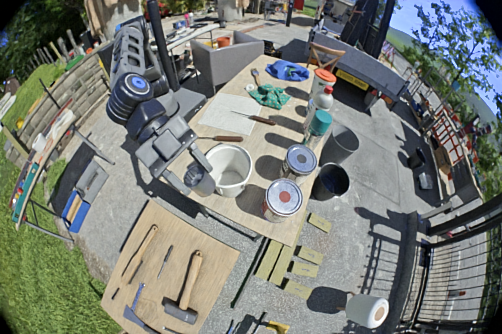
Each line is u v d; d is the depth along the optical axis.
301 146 0.497
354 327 0.811
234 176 0.569
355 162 1.612
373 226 1.274
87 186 1.250
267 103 0.732
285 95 0.782
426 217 1.015
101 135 1.645
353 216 1.323
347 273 1.078
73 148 1.534
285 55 2.798
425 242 0.986
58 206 1.110
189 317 0.371
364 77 1.617
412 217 1.213
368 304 0.645
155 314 0.385
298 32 4.104
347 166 1.579
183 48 2.919
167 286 0.447
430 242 0.977
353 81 1.761
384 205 1.379
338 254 1.163
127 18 1.466
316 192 1.315
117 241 1.092
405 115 2.353
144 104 0.195
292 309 0.954
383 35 1.079
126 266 0.456
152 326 0.356
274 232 0.491
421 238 1.015
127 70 0.180
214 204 0.524
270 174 0.584
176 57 2.210
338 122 1.894
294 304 0.975
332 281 1.054
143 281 0.441
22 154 0.680
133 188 1.343
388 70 1.309
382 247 1.168
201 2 5.539
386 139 1.865
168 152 0.208
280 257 1.116
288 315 0.930
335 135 1.426
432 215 0.934
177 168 0.577
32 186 0.451
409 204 1.388
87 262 0.924
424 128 2.087
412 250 1.007
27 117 0.687
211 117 0.701
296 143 0.657
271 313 0.941
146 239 0.481
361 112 2.082
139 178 1.395
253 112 0.727
